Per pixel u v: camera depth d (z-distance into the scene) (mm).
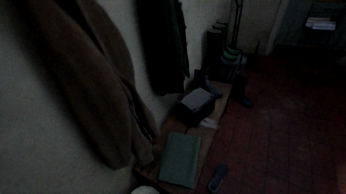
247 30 2172
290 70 1934
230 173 1134
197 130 950
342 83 1627
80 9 257
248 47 2327
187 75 850
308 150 1165
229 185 1074
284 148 1208
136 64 656
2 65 290
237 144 1300
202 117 968
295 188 994
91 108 370
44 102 376
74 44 273
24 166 369
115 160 540
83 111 373
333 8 1566
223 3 1688
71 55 283
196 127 968
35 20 238
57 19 248
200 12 1150
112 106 376
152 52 640
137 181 960
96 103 359
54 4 238
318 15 1677
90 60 295
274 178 1060
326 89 1601
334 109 1401
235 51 1526
